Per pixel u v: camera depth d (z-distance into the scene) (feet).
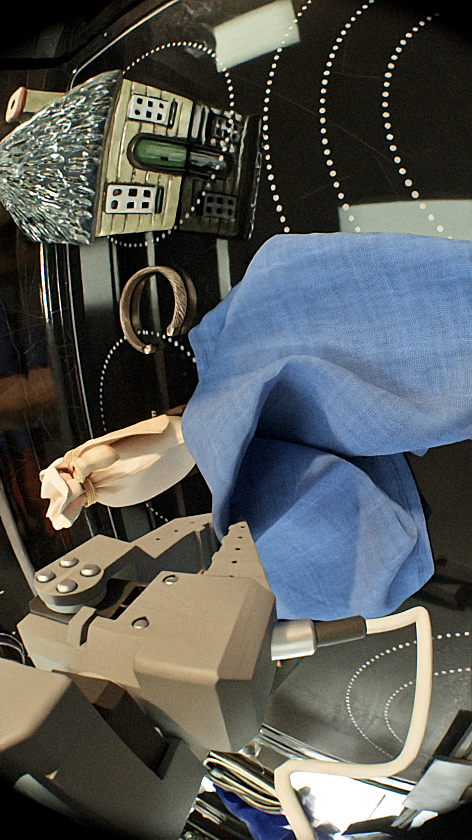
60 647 0.263
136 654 0.243
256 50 0.492
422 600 0.638
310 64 0.455
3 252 0.949
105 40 0.671
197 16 0.513
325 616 0.732
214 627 0.275
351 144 0.483
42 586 0.305
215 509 0.512
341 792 1.089
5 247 0.949
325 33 0.411
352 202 0.519
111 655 0.256
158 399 0.917
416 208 0.466
